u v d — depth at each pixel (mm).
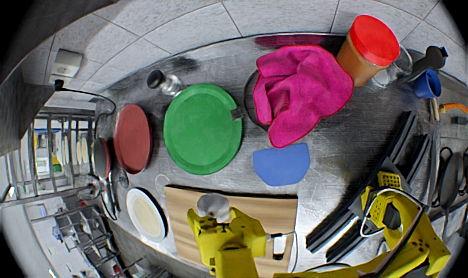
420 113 184
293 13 201
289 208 298
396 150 202
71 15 64
